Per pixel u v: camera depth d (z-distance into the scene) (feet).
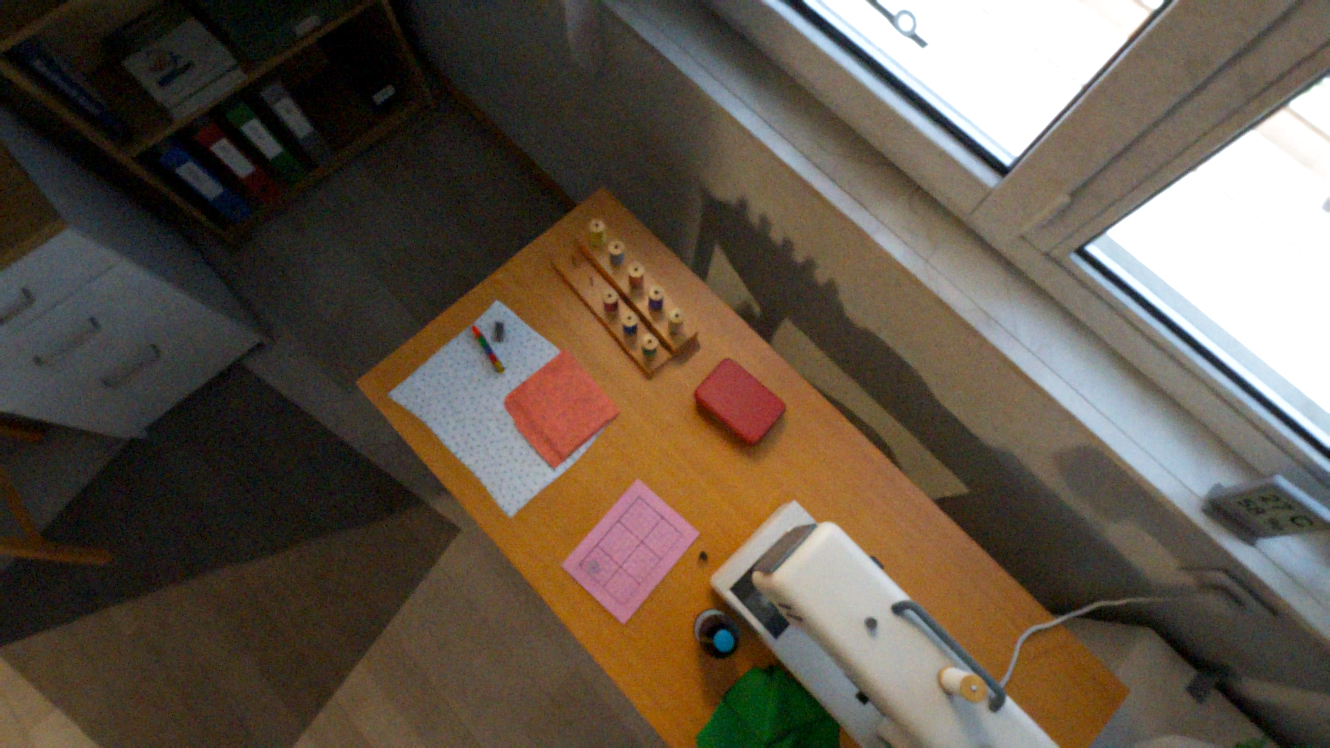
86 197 4.628
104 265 4.206
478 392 3.503
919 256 2.942
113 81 5.138
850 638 2.292
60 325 4.295
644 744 5.207
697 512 3.359
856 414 4.744
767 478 3.420
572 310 3.656
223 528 5.578
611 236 3.642
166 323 4.919
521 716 5.237
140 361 5.010
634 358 3.548
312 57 6.432
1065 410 2.770
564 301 3.670
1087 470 3.110
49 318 4.202
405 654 5.341
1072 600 4.183
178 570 5.471
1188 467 2.701
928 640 2.298
